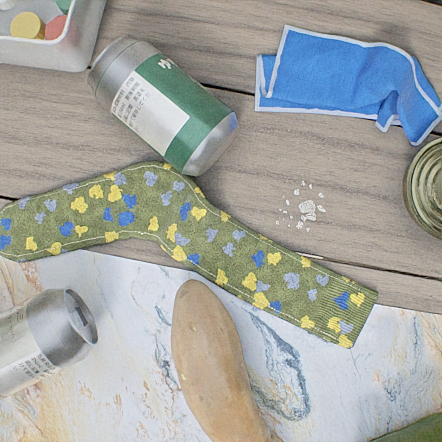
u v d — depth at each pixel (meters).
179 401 0.439
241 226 0.440
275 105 0.448
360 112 0.449
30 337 0.374
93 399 0.438
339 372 0.440
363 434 0.438
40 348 0.375
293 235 0.446
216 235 0.435
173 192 0.436
